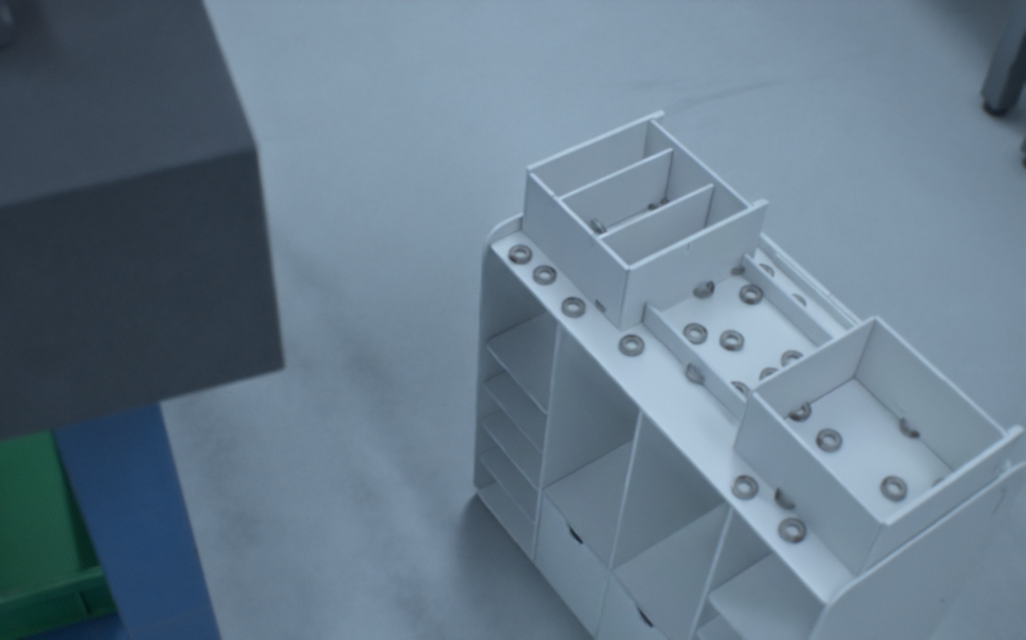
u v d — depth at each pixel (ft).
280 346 2.120
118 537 2.902
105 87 1.881
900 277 5.762
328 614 4.526
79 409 2.050
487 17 6.950
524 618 4.550
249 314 2.038
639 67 6.708
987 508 3.445
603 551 4.197
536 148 6.239
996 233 5.989
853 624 3.382
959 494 3.211
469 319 5.485
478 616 4.548
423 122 6.335
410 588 4.612
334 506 4.831
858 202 6.085
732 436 3.470
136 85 1.886
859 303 5.643
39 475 4.030
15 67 1.908
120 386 2.047
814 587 3.164
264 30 6.799
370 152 6.171
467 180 6.066
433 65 6.645
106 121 1.829
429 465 4.975
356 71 6.588
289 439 5.028
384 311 5.495
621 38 6.873
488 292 4.083
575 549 4.317
